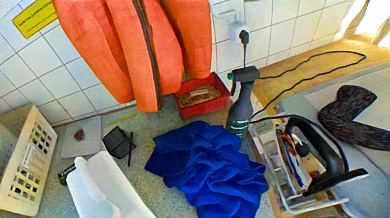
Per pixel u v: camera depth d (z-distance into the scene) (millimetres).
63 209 546
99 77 528
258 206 166
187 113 477
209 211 253
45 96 805
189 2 271
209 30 305
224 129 350
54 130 927
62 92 762
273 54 320
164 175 409
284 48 277
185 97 535
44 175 695
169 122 539
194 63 415
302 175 116
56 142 844
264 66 373
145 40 338
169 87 470
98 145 659
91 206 292
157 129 553
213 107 428
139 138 577
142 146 547
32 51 631
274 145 510
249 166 228
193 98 525
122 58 469
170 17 362
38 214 584
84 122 791
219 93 437
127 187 284
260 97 368
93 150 639
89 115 840
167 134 508
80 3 378
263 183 184
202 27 304
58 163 732
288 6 184
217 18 357
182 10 302
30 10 505
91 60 476
